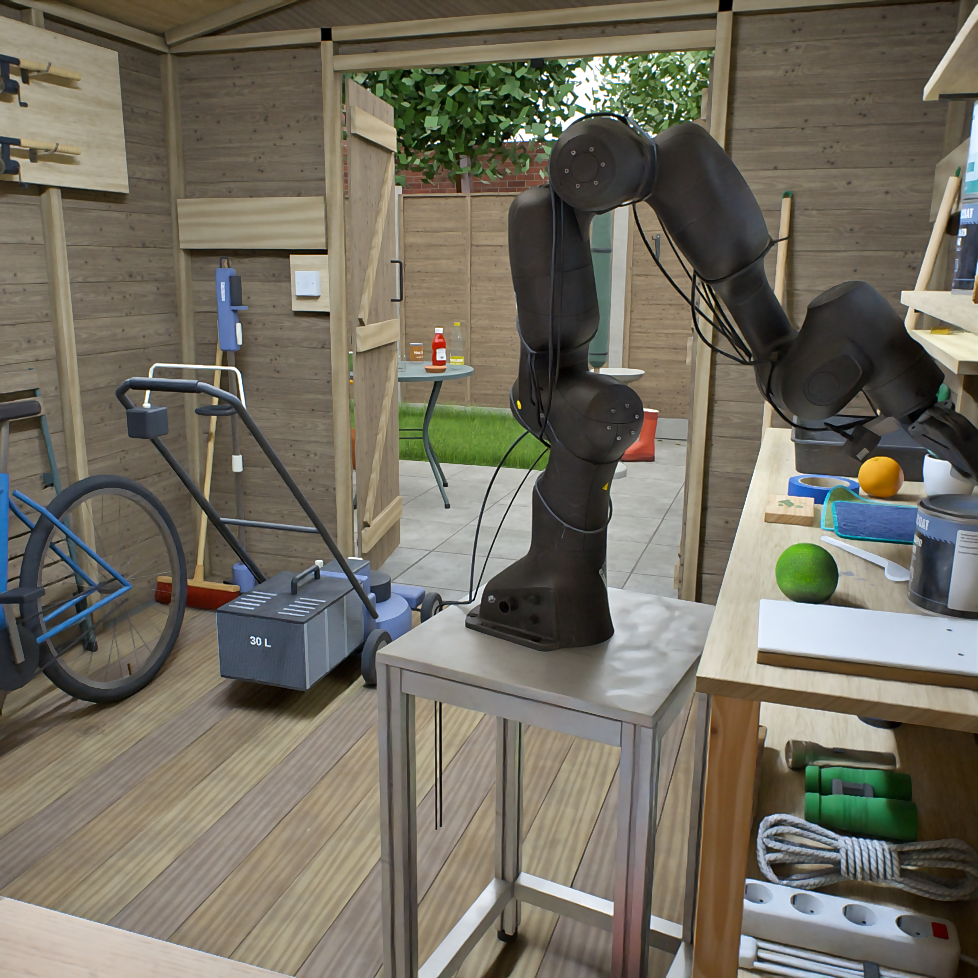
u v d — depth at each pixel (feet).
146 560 11.660
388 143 12.222
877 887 3.922
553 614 4.309
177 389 6.871
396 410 13.530
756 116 9.318
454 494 17.349
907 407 3.854
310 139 10.884
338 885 6.418
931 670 2.808
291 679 8.503
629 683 3.982
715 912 3.071
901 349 3.803
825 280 9.456
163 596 11.601
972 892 3.712
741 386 9.955
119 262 10.761
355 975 5.611
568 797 7.500
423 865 6.640
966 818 4.418
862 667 2.865
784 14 9.037
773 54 9.145
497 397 24.377
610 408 3.916
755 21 9.131
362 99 11.222
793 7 8.880
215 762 7.986
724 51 9.145
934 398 4.059
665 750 8.241
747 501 4.991
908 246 9.147
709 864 3.038
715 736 2.931
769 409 9.438
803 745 4.804
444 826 7.102
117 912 6.135
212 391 6.827
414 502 16.740
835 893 3.882
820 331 3.828
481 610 4.591
